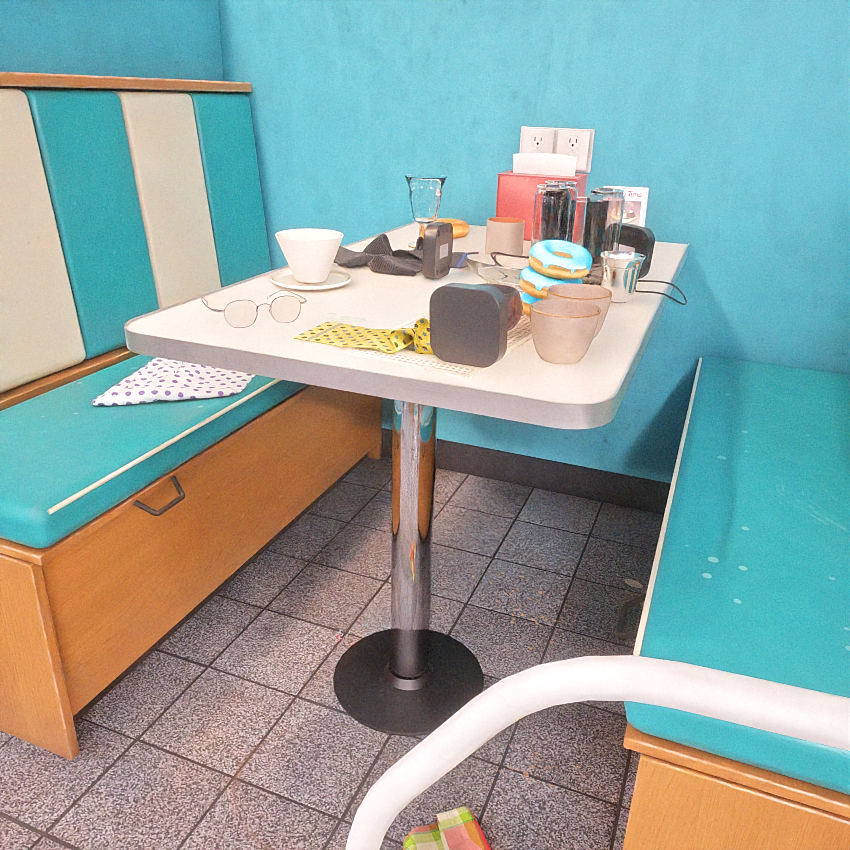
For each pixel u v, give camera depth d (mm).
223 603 1707
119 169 1703
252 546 1769
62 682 1244
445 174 2014
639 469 2109
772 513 1158
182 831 1181
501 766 1315
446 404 902
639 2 1704
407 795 298
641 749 836
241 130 2096
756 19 1634
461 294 921
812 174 1698
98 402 1463
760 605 945
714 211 1801
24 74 1460
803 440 1414
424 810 1228
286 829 1190
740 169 1749
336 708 1427
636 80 1763
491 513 2109
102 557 1309
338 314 1173
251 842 1167
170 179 1856
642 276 1445
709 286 1866
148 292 1821
